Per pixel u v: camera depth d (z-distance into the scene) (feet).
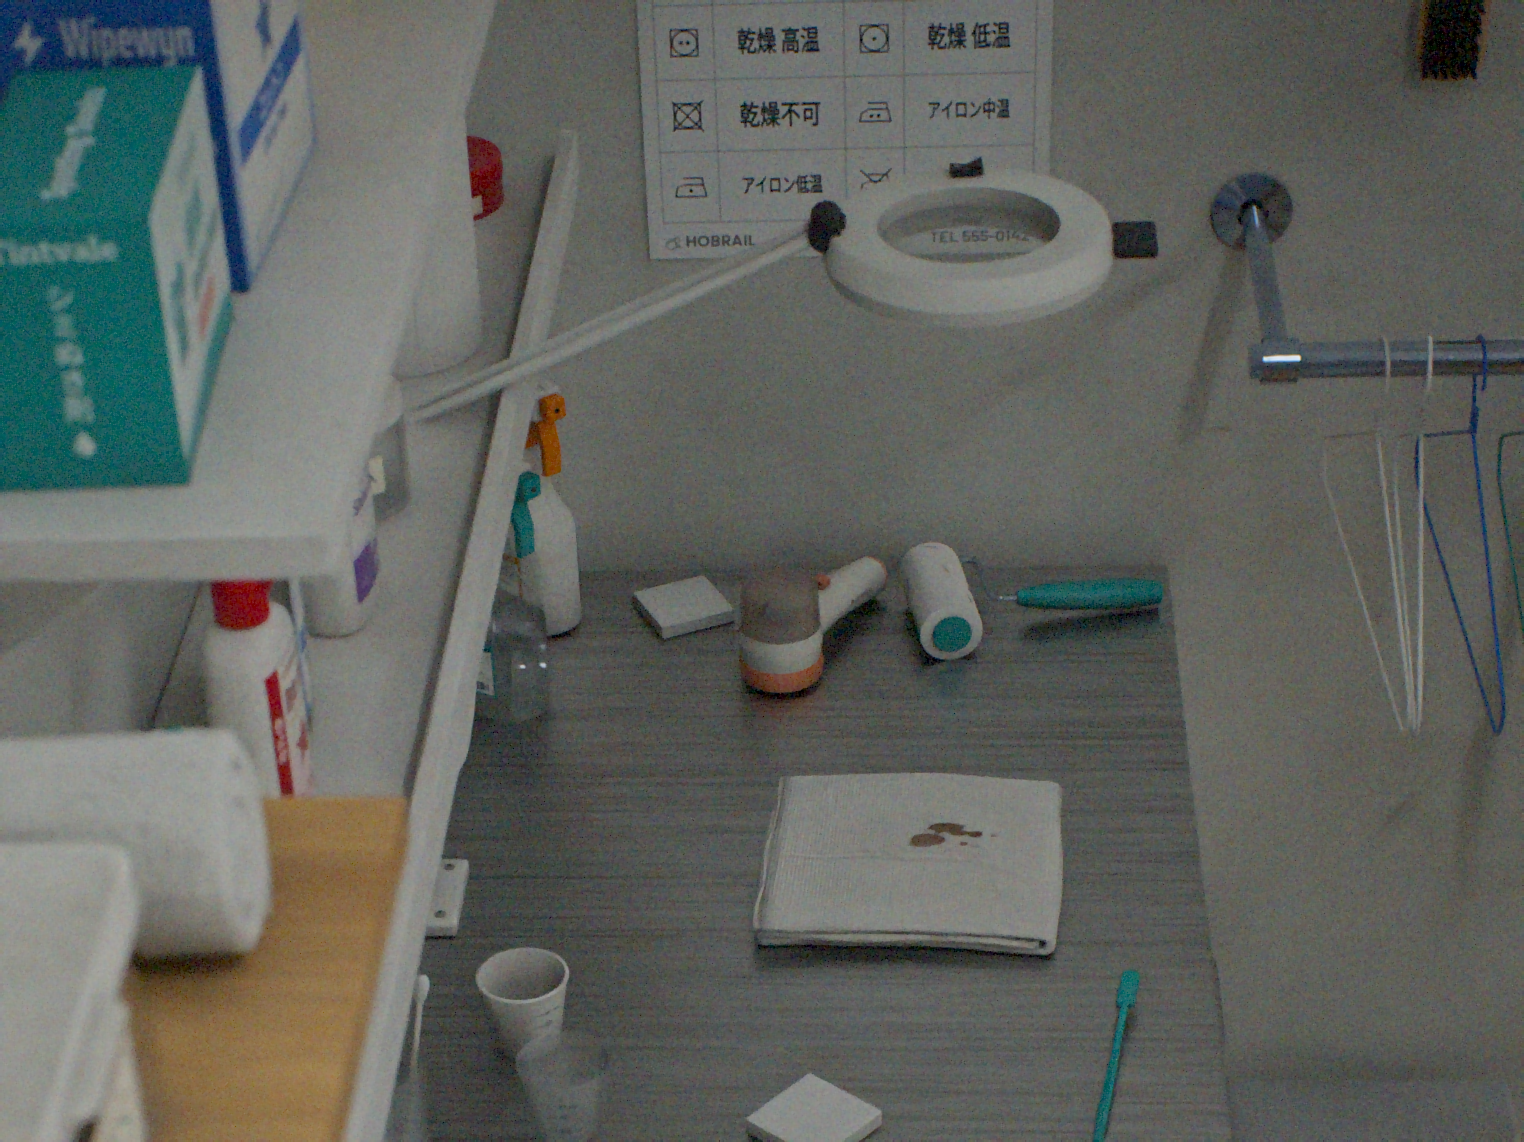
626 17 8.046
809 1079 7.042
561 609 8.575
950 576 8.456
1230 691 9.048
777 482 8.767
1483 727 9.059
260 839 3.695
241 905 3.559
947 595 8.375
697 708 8.307
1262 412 8.549
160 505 4.194
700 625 8.596
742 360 8.564
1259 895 9.439
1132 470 8.673
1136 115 8.102
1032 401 8.576
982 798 7.796
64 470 4.218
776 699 8.321
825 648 8.504
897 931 7.421
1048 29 7.982
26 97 4.342
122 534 4.141
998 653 8.441
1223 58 8.003
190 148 4.313
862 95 8.112
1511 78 7.982
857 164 8.218
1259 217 8.125
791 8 7.996
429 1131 7.031
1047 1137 6.910
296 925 3.680
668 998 7.358
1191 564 8.825
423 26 5.457
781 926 7.444
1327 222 8.231
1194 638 8.958
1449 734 9.080
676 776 8.066
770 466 8.740
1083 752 8.058
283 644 5.473
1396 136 8.088
